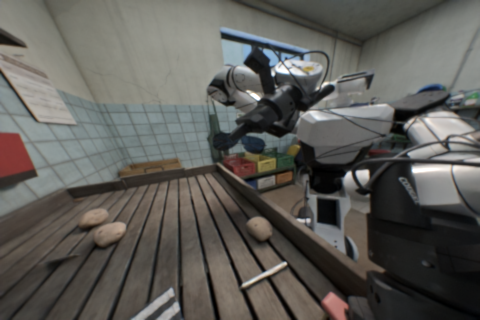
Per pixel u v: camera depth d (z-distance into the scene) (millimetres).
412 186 125
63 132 746
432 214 124
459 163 67
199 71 1427
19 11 703
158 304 219
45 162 602
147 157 1487
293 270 276
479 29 1462
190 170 849
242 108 493
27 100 594
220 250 325
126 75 1199
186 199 583
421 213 117
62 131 741
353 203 1517
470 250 82
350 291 221
